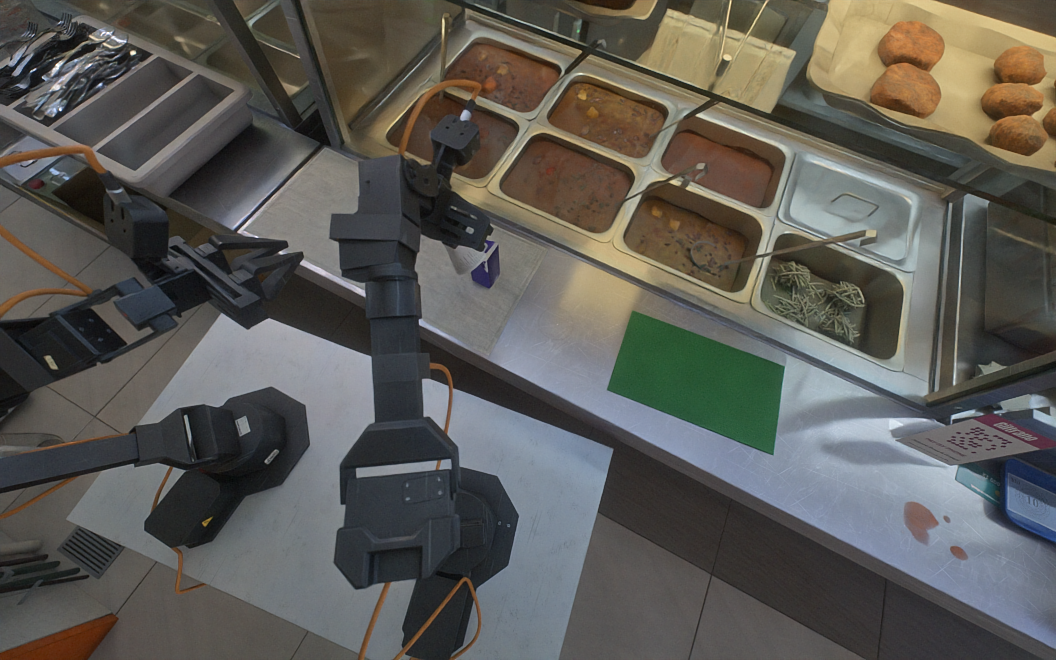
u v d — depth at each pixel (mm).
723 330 761
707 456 666
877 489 657
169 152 745
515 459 746
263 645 1206
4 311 323
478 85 426
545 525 704
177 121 838
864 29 551
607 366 721
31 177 1436
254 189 842
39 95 767
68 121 771
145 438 552
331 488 712
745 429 683
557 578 673
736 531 1392
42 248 1707
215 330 819
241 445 657
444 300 758
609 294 781
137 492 695
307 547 674
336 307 1660
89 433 1421
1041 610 599
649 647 1248
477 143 438
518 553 685
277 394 764
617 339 743
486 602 654
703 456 666
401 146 365
